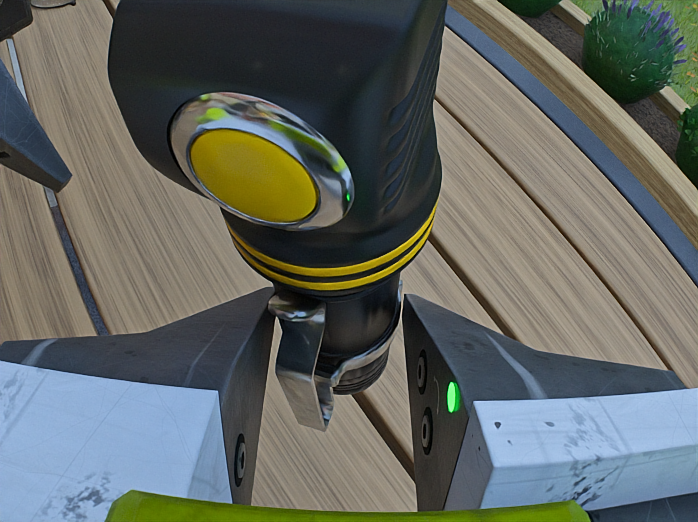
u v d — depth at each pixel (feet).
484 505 0.167
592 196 1.159
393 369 0.806
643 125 3.892
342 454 0.713
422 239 0.257
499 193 1.080
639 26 3.433
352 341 0.352
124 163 0.912
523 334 0.894
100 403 0.172
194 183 0.183
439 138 1.135
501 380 0.218
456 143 1.139
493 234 1.010
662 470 0.167
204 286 0.813
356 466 0.707
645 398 0.191
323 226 0.184
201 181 0.178
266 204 0.173
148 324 0.756
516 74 1.383
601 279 1.033
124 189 0.880
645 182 3.456
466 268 0.948
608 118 3.518
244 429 0.250
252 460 0.279
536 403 0.190
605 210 1.143
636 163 3.462
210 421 0.175
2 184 0.825
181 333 0.258
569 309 0.949
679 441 0.164
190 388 0.188
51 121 0.932
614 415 0.182
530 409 0.187
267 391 0.742
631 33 3.463
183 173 0.185
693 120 3.354
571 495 0.168
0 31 0.462
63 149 0.900
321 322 0.295
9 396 0.166
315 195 0.165
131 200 0.871
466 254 0.966
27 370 0.182
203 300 0.800
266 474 0.674
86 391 0.177
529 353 0.256
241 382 0.239
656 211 1.199
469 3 4.122
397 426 0.755
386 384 0.789
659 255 1.108
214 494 0.179
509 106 1.279
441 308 0.350
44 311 0.722
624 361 0.910
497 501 0.167
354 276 0.241
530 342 0.888
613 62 3.647
